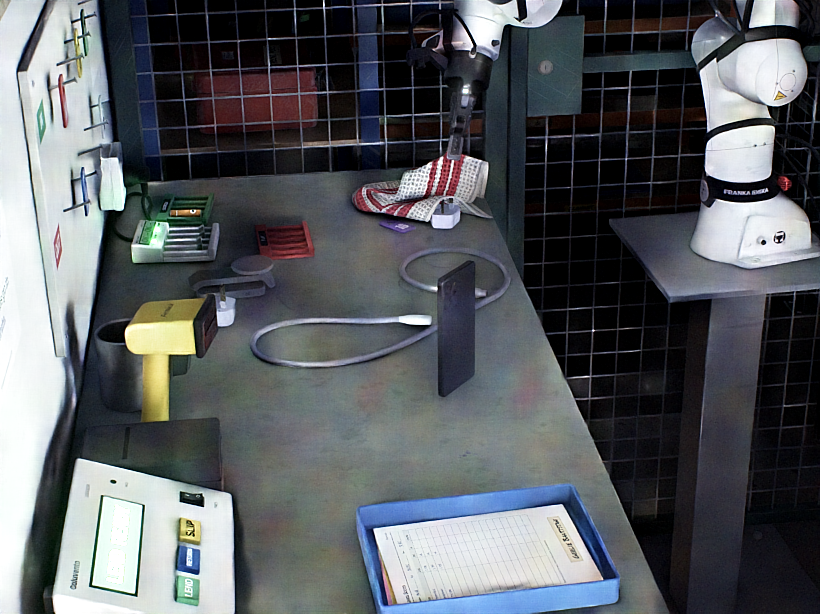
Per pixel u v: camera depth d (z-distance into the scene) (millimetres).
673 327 4017
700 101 4504
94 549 1418
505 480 1671
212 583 1435
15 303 1439
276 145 2718
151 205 2436
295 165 3460
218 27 3139
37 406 1551
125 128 2560
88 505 1481
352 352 1961
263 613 1460
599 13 4374
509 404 1828
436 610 1428
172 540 1477
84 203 1757
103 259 2289
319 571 1521
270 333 2016
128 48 2500
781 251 2520
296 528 1592
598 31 4315
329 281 2165
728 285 2426
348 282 2161
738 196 2464
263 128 2771
